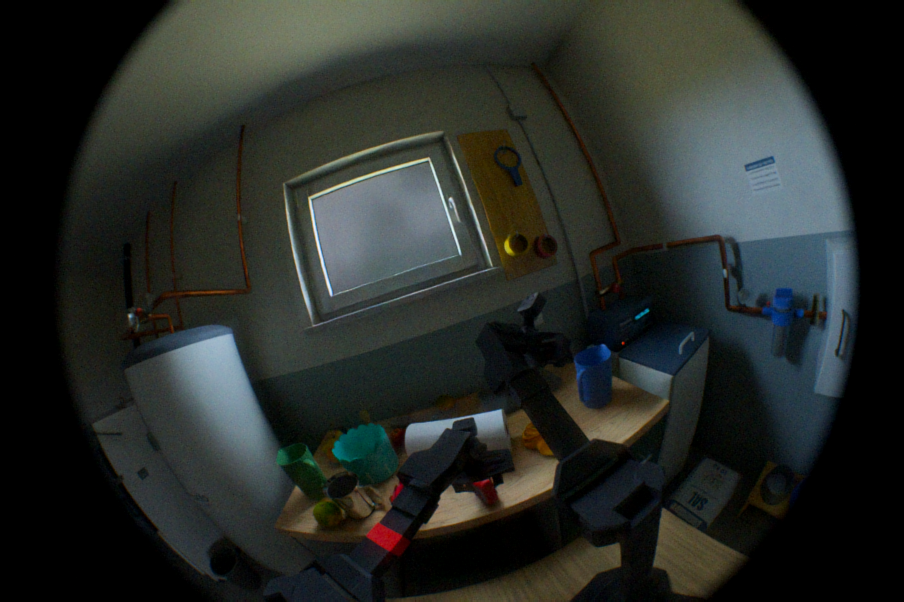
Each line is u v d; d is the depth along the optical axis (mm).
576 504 138
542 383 284
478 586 198
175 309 689
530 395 272
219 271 762
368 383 880
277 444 590
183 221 695
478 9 534
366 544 131
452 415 801
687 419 513
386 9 450
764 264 301
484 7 522
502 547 603
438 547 664
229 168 753
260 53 374
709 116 328
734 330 476
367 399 879
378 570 99
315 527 295
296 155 822
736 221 400
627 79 585
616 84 660
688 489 358
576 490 364
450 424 555
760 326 333
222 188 751
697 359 503
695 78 279
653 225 857
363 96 862
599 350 619
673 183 655
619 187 989
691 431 530
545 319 987
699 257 634
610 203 1050
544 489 356
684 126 466
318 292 909
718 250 524
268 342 811
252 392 613
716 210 484
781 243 204
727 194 406
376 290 948
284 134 805
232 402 458
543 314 986
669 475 527
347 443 599
